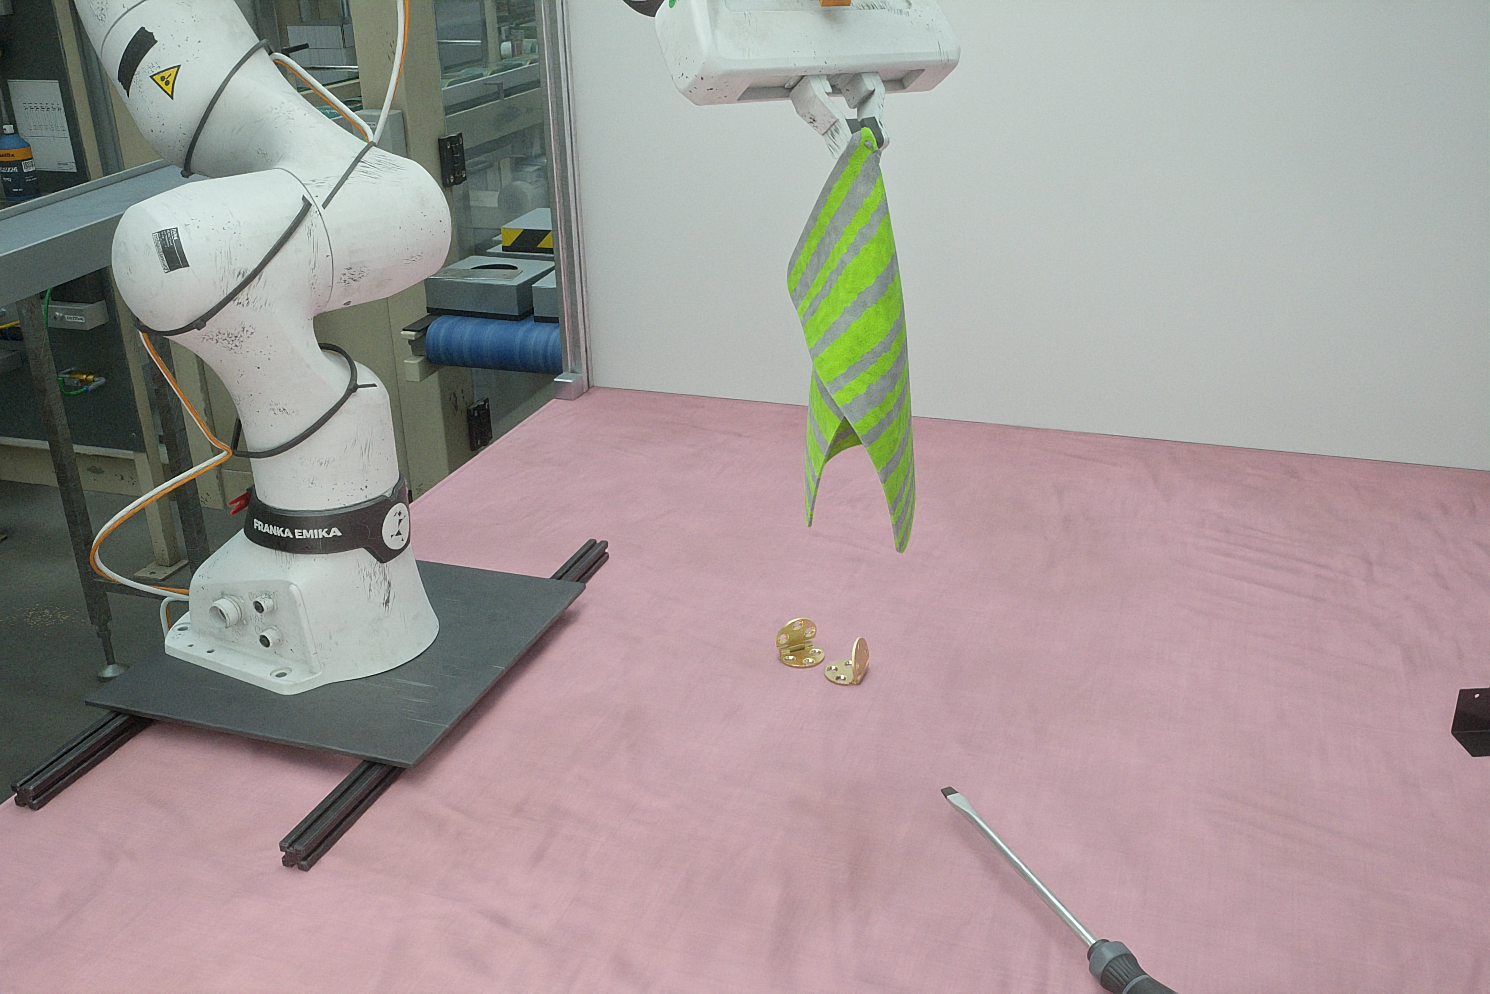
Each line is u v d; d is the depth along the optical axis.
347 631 1.099
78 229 2.308
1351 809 0.970
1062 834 0.952
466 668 1.121
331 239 1.002
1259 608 1.239
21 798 1.000
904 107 1.564
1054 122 1.518
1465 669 1.137
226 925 0.885
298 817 0.988
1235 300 1.528
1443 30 1.366
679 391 1.794
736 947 0.857
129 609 3.108
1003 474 1.531
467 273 2.688
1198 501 1.454
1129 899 0.890
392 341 2.945
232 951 0.863
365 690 1.093
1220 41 1.434
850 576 1.314
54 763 1.020
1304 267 1.492
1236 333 1.541
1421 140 1.409
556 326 2.604
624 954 0.854
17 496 3.714
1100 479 1.513
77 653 2.931
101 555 3.368
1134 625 1.216
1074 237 1.558
